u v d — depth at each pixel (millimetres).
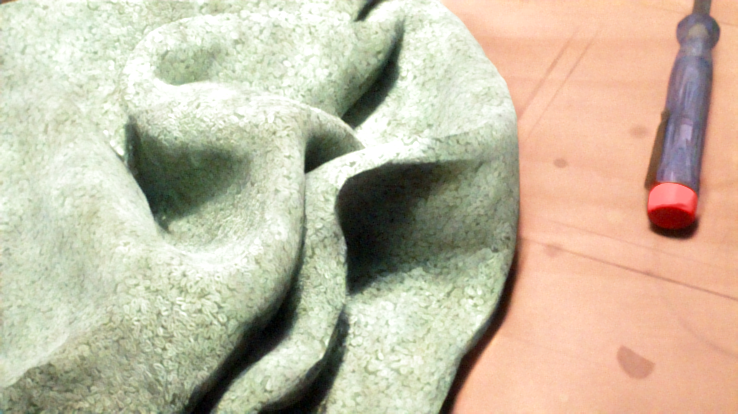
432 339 446
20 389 415
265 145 427
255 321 412
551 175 494
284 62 471
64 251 440
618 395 453
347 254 459
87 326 415
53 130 475
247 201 438
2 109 489
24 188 472
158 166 463
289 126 424
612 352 460
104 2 521
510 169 447
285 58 471
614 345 462
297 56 471
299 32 471
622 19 525
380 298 455
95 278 425
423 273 457
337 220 425
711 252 476
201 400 422
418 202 440
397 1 500
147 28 515
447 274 456
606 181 492
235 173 442
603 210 486
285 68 471
